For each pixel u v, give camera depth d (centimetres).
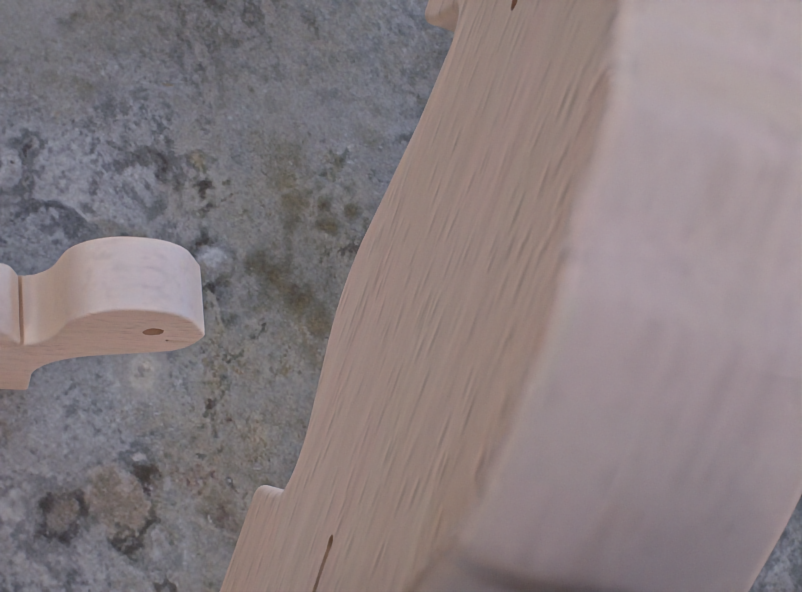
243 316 46.7
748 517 9.1
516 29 10.7
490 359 9.3
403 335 11.2
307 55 50.6
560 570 9.2
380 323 12.0
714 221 8.9
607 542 9.1
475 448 9.1
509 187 9.8
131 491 43.5
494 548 9.1
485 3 11.7
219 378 45.7
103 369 44.2
